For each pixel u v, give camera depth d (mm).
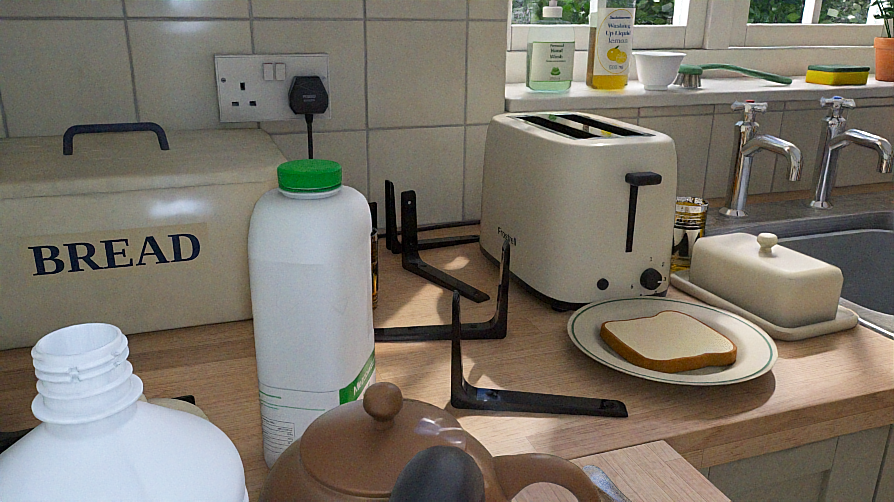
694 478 529
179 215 720
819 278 759
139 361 691
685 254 929
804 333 747
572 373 678
